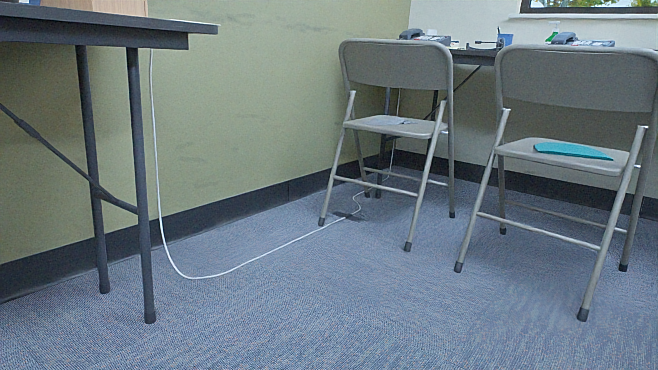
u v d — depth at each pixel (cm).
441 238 179.2
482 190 149.9
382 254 161.5
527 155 137.6
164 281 134.2
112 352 102.4
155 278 135.6
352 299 130.7
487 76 249.7
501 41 177.2
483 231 189.4
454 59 183.5
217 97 163.4
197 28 93.4
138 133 99.3
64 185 125.8
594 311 132.2
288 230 177.9
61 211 126.7
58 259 128.6
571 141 231.5
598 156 135.4
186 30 91.3
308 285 137.0
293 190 212.6
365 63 170.9
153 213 151.8
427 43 153.1
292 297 129.8
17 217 117.7
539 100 138.9
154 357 101.6
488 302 133.6
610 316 130.1
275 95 188.4
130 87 96.2
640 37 206.0
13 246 118.5
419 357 107.2
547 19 226.7
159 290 129.2
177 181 157.0
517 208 222.3
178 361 100.8
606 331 122.5
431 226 191.4
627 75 119.0
